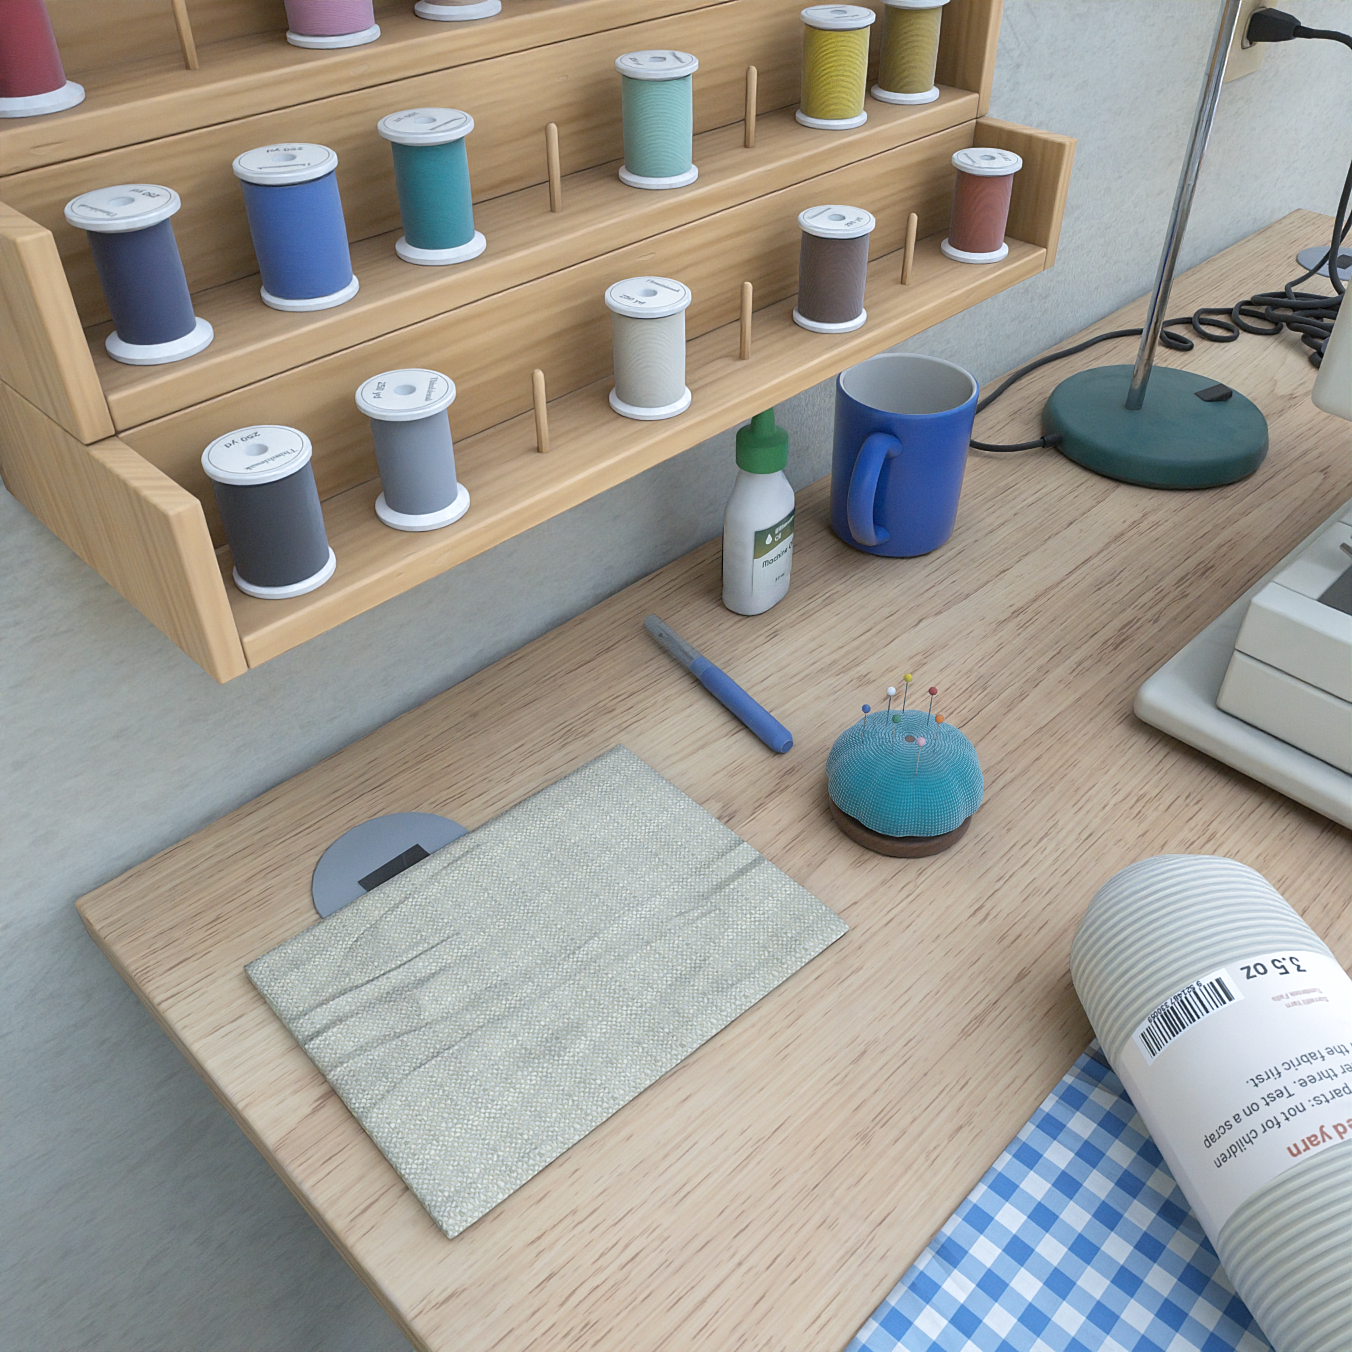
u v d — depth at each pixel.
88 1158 0.658
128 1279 0.725
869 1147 0.458
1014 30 0.783
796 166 0.532
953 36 0.598
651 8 0.504
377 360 0.427
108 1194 0.681
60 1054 0.612
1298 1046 0.390
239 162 0.393
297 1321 0.874
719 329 0.544
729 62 0.546
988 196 0.580
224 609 0.369
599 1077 0.477
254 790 0.624
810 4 0.565
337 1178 0.450
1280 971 0.411
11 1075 0.596
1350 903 0.544
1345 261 1.085
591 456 0.461
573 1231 0.435
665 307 0.456
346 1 0.423
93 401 0.364
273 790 0.601
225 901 0.549
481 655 0.697
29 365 0.372
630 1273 0.423
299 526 0.384
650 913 0.537
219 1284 0.790
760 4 0.544
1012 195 0.614
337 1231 0.436
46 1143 0.632
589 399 0.495
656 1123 0.466
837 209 0.531
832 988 0.512
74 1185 0.659
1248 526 0.771
